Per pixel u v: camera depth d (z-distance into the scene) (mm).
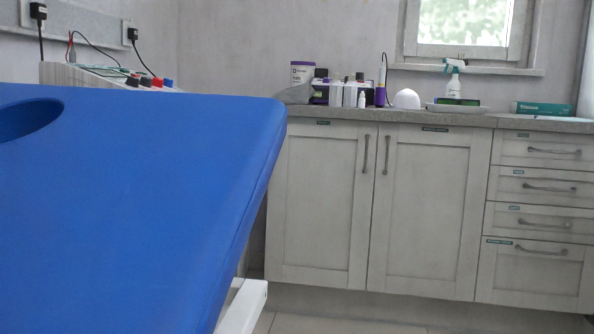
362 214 1773
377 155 1733
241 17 2202
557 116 1931
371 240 1783
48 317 328
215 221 427
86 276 363
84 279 360
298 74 2035
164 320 326
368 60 2154
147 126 600
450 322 1856
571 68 2045
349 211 1786
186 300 344
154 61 2018
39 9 1161
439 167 1717
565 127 1604
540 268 1723
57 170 505
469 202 1714
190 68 2270
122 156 530
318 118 1742
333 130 1741
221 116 628
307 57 2189
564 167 1652
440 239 1756
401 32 2198
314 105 1762
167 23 2123
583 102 1937
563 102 2070
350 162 1758
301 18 2166
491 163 1683
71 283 357
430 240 1761
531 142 1662
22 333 316
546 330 1810
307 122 1750
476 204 1711
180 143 560
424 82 2135
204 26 2231
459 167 1708
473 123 1642
